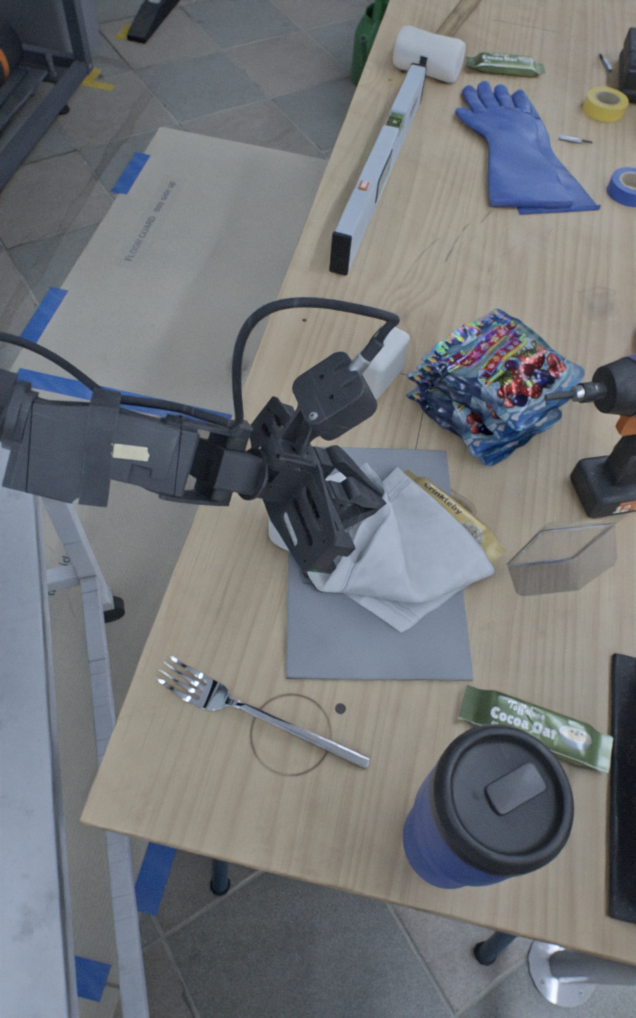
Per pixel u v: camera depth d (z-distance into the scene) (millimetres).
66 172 2170
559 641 664
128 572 1500
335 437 516
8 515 824
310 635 645
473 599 680
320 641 643
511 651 655
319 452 597
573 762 597
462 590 679
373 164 930
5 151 1980
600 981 1021
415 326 861
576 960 1078
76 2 2113
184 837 557
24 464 467
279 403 597
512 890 554
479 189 1010
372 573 640
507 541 715
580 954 1073
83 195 2120
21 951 610
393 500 712
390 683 632
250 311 1918
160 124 2330
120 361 1796
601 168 1057
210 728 601
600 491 713
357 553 650
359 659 637
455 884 518
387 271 908
